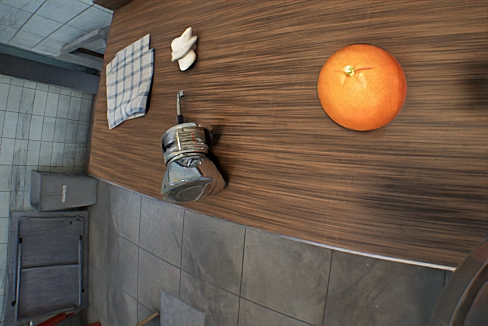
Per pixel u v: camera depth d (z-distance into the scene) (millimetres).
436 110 226
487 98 201
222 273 1211
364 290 853
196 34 429
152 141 451
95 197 1967
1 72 1565
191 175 298
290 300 1001
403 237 224
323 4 309
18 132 1730
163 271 1439
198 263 1302
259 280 1097
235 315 1130
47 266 1719
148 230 1560
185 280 1335
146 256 1541
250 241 1156
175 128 306
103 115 568
